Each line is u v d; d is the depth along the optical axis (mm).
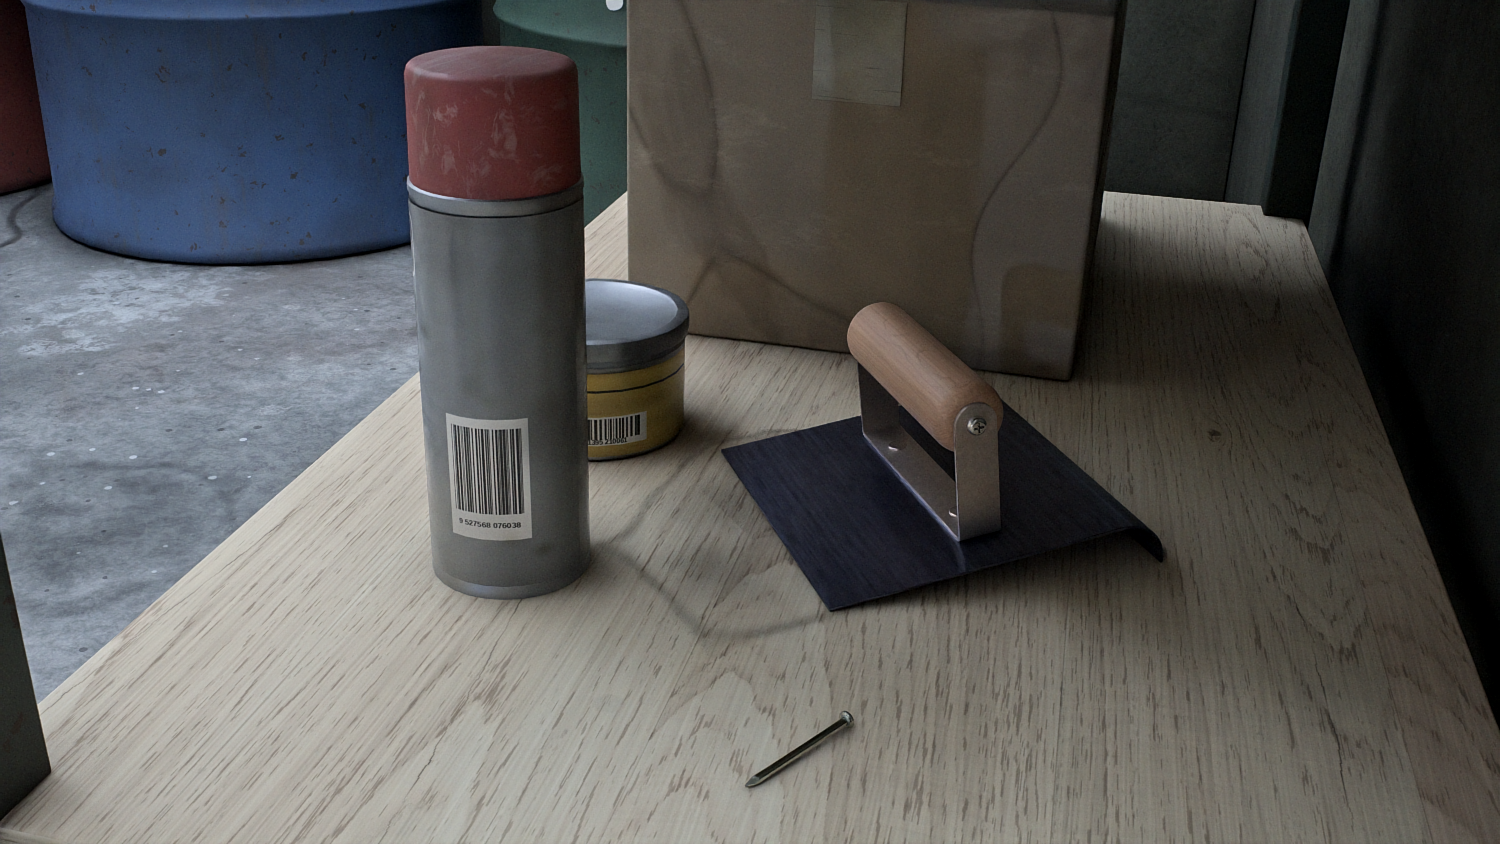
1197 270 1006
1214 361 853
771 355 841
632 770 497
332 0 1637
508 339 548
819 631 579
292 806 474
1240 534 661
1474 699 547
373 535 638
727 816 477
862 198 805
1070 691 546
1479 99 775
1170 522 670
